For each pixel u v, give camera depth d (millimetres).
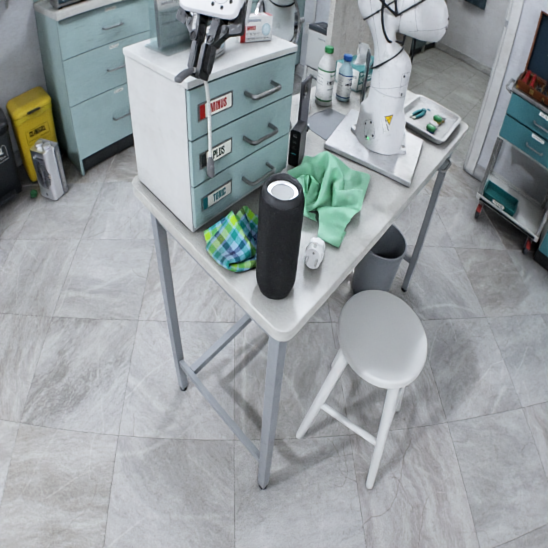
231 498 1158
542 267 2087
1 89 1918
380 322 1091
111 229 1911
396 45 902
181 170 700
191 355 1491
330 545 1087
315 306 687
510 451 1309
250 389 1425
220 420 1332
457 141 1215
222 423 1325
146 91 684
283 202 559
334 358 1481
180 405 1349
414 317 1111
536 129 1786
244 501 1157
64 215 1951
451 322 1728
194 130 633
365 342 1040
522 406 1446
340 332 1055
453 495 1201
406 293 1824
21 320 1477
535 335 1717
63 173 2047
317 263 720
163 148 720
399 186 965
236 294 689
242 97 692
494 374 1549
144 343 1499
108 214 1986
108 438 1225
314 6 3077
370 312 1111
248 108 720
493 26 4474
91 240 1844
